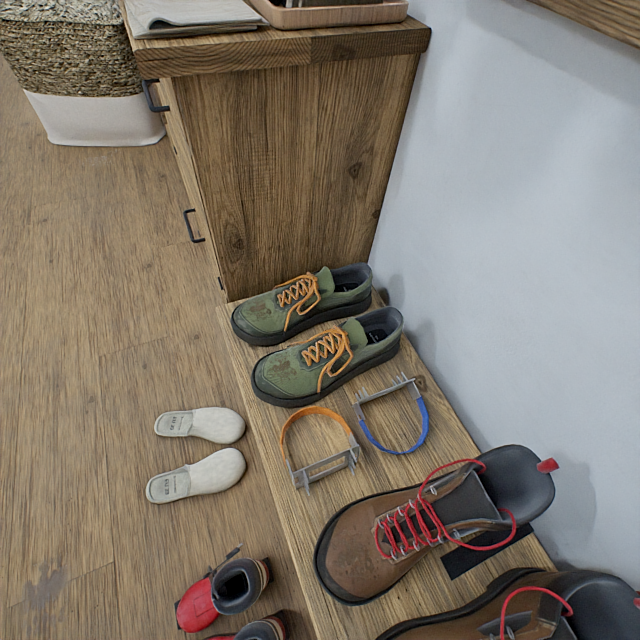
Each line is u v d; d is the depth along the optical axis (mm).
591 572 373
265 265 757
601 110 337
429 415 640
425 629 432
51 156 1806
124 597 817
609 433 424
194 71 423
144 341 1212
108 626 787
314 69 486
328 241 776
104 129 1803
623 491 429
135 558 861
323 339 617
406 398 657
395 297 818
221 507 935
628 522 434
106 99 1695
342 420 595
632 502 422
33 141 1874
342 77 509
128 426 1043
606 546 474
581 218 383
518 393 544
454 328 646
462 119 493
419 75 545
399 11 480
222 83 455
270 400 607
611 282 373
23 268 1367
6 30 1471
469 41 447
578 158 368
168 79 498
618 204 346
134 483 956
